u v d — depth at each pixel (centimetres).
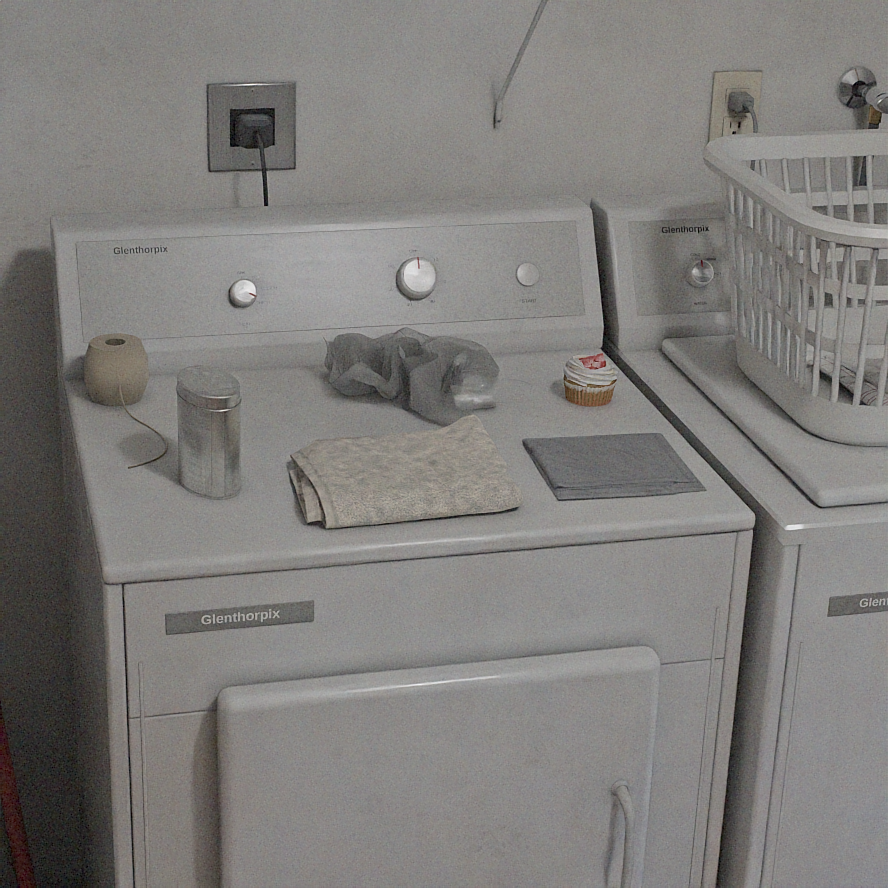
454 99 255.0
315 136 252.3
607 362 231.2
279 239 238.4
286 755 195.5
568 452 215.4
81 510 214.7
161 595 190.0
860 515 203.5
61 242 232.3
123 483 205.1
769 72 264.7
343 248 240.2
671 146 265.3
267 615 193.6
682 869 220.0
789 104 267.3
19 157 243.8
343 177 255.4
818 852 218.8
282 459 212.2
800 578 203.4
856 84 267.6
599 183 264.8
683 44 260.0
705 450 220.6
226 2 242.6
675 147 265.5
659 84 261.4
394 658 199.5
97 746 216.2
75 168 246.1
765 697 208.8
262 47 246.0
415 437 210.8
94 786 228.4
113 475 206.9
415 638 199.2
